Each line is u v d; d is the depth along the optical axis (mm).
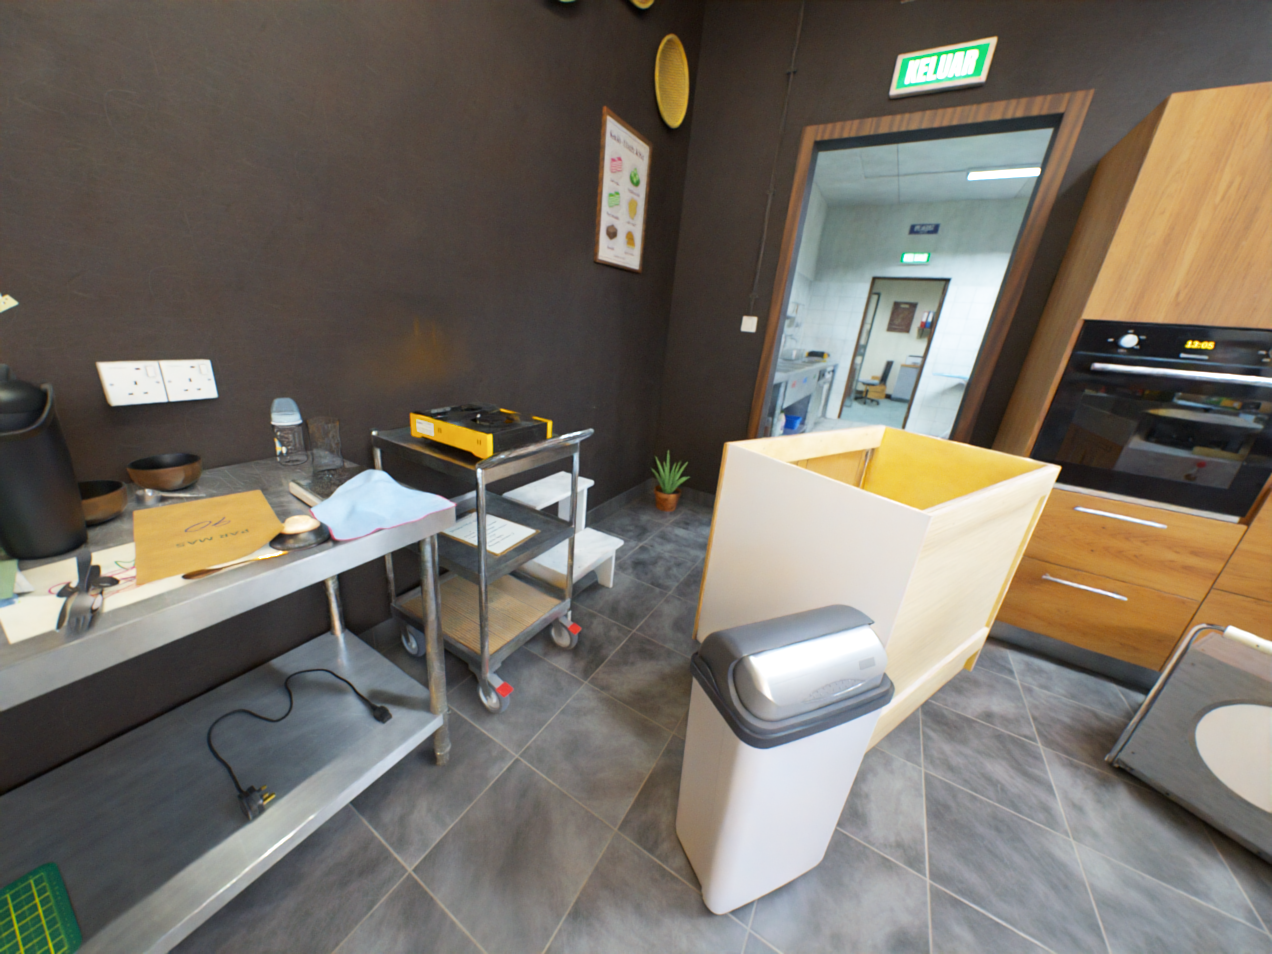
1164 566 1603
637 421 2964
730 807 857
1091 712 1621
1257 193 1310
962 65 1947
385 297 1358
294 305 1164
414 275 1419
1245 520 1488
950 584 1270
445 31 1319
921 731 1482
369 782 1021
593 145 1970
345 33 1115
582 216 2021
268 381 1155
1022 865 1119
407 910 941
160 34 867
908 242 5983
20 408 630
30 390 645
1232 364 1437
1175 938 1000
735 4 2374
